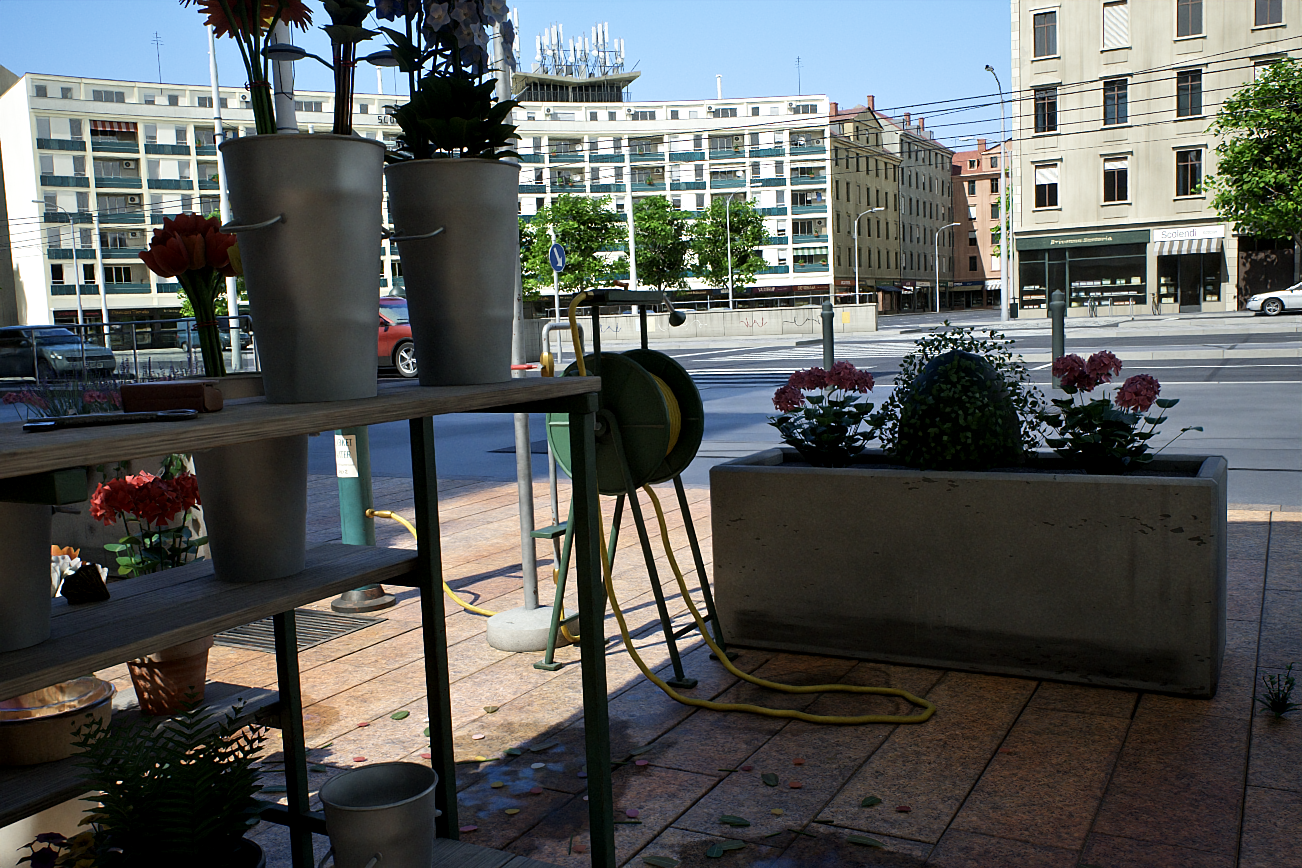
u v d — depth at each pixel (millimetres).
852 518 2819
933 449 2773
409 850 1315
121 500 1705
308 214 1166
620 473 2776
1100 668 2574
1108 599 2550
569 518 2823
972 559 2687
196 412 1028
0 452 801
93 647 1220
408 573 1636
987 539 2665
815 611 2893
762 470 2927
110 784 1380
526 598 3159
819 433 3009
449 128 1374
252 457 1483
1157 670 2517
